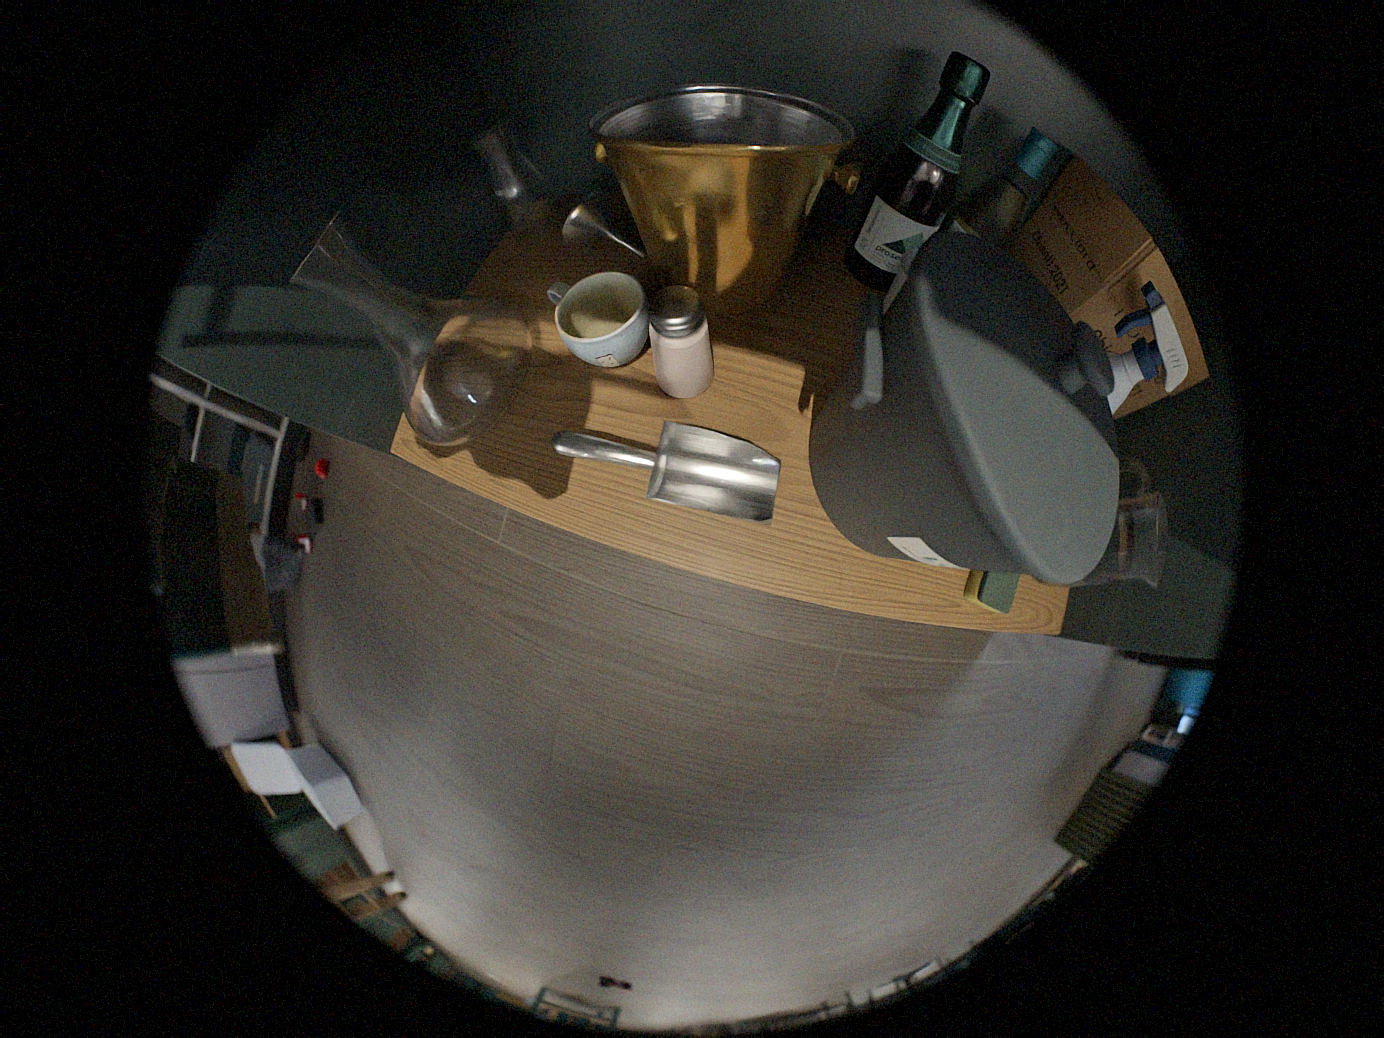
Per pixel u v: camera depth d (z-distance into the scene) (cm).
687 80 17.8
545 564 43.9
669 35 11.1
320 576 44.8
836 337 31.1
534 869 29.7
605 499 29.0
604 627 41.9
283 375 12.3
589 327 30.8
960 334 9.0
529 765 37.1
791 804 34.3
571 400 31.0
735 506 27.5
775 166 13.0
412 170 15.9
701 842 33.0
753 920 24.3
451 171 21.4
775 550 27.5
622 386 31.0
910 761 34.0
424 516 46.2
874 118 16.5
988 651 36.8
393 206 17.0
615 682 40.3
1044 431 7.9
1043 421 7.9
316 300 13.4
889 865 26.2
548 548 44.3
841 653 39.6
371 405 26.7
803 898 26.0
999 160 11.7
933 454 11.0
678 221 18.9
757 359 30.9
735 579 27.2
